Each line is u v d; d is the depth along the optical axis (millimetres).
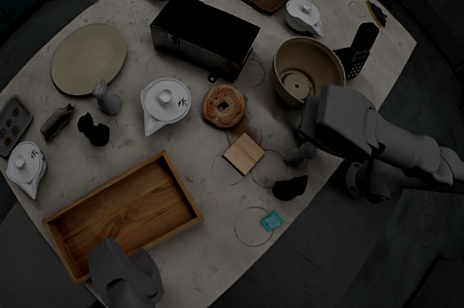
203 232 580
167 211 572
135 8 664
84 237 545
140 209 567
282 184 561
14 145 555
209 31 558
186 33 553
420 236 1374
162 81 573
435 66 1634
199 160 606
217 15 567
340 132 357
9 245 778
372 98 672
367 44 526
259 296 629
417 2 1542
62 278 794
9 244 780
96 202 561
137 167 541
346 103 365
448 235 1393
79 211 554
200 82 638
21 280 734
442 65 1652
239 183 604
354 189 677
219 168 607
